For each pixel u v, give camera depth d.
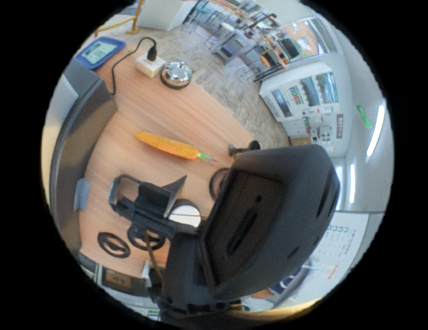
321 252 0.406
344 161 2.249
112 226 0.115
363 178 0.670
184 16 0.602
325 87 0.968
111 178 0.134
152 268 0.131
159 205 0.075
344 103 1.065
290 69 1.484
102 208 0.110
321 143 2.777
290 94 1.593
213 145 0.277
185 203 0.204
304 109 1.679
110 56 0.076
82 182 0.081
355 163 1.220
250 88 1.915
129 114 0.156
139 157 0.173
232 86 1.588
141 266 0.125
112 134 0.136
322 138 2.340
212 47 1.340
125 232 0.132
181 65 0.166
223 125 0.298
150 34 0.611
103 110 0.091
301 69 1.182
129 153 0.161
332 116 1.678
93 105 0.061
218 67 1.416
